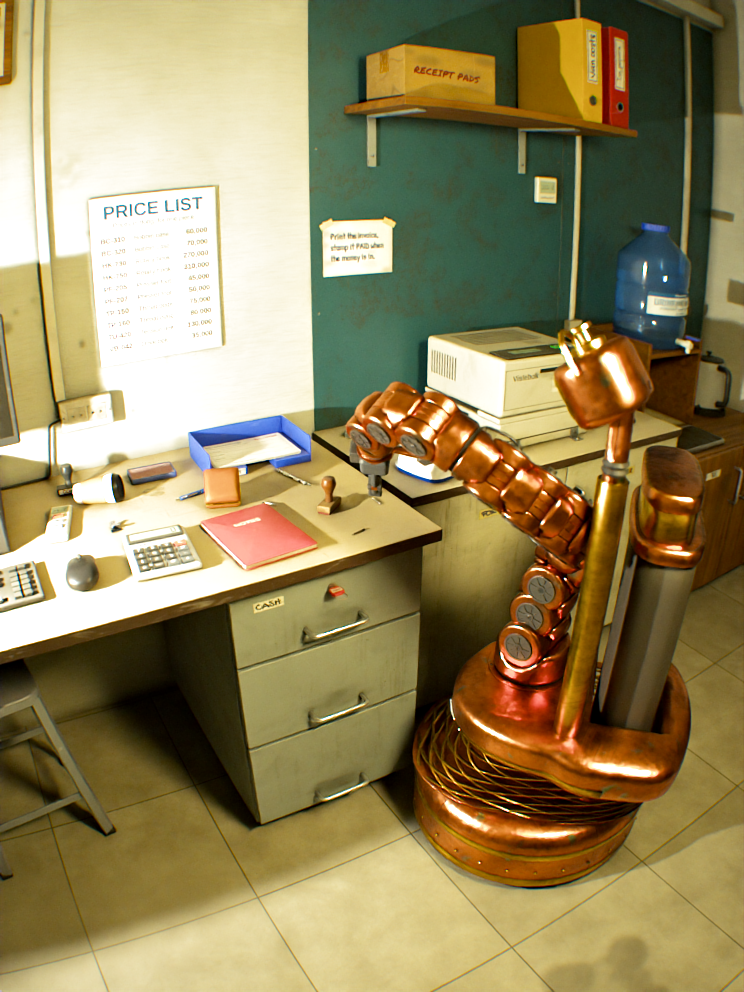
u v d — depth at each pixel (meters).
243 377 1.832
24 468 1.620
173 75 1.413
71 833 1.541
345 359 1.960
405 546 1.379
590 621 1.157
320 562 1.295
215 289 1.689
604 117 1.750
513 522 1.083
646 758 1.219
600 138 2.089
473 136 1.866
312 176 1.694
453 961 1.259
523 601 1.365
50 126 1.326
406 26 1.623
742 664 2.110
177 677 1.977
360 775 1.637
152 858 1.498
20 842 1.492
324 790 1.595
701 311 2.687
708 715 1.907
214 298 1.697
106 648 1.925
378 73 1.534
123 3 1.269
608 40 1.626
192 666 1.716
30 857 1.454
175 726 1.929
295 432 1.769
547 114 1.621
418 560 1.452
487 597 1.886
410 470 1.710
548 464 1.793
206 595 1.197
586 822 1.364
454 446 1.063
